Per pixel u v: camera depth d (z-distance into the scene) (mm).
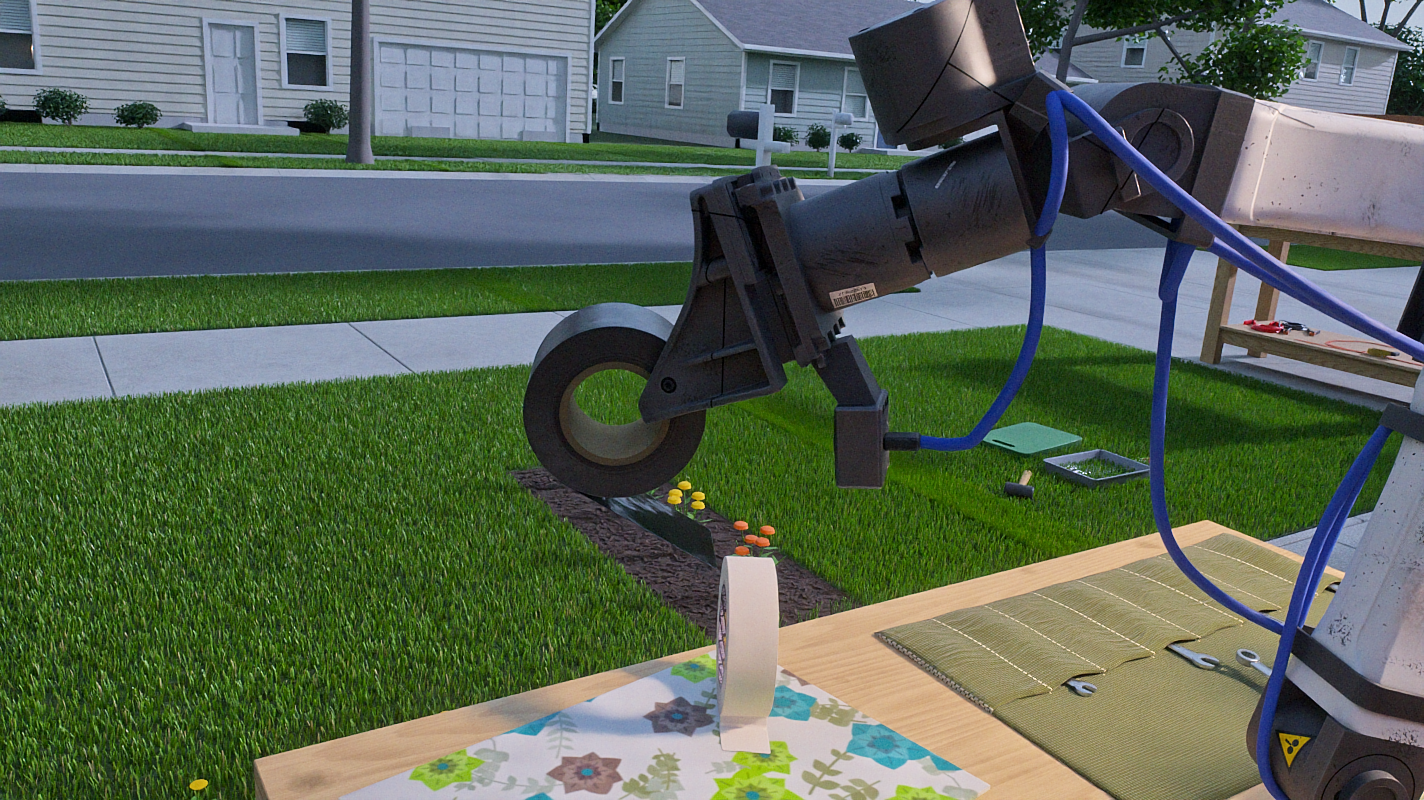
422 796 714
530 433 549
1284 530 3737
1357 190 505
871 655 945
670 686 868
